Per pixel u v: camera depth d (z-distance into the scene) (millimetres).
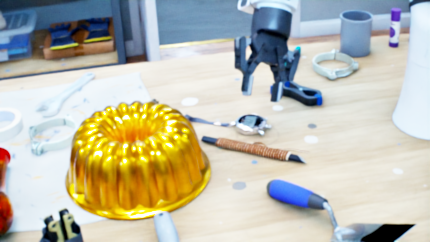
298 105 1263
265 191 1014
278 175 1052
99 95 1339
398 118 1169
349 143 1129
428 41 1052
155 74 1420
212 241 912
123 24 3517
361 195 991
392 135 1146
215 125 1207
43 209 992
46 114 1260
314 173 1052
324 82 1348
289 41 3697
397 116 1174
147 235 930
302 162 1083
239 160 1098
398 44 1515
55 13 3407
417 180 1017
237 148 1117
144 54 3623
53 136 1195
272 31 1108
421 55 1075
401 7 3781
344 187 1013
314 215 954
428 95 1098
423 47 1065
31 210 990
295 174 1052
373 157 1085
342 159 1085
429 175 1028
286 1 1108
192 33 3874
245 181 1042
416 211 946
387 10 3774
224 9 4233
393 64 1415
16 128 1199
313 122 1201
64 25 3208
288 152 1092
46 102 1294
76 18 3446
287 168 1069
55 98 1312
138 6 3480
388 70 1388
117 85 1377
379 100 1267
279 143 1140
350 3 3706
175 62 1472
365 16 1464
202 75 1404
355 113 1224
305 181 1033
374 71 1386
